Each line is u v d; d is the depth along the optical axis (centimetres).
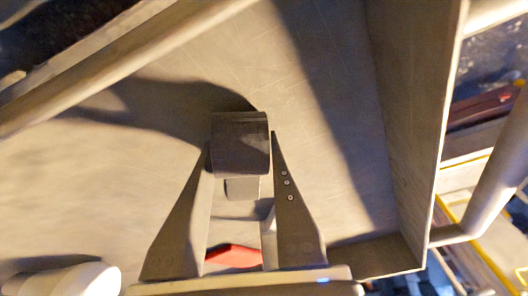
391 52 10.3
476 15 7.8
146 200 21.6
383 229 36.6
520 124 14.2
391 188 25.9
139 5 62.4
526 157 15.8
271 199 24.4
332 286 7.3
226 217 26.4
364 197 26.8
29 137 14.4
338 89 14.5
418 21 7.4
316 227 9.3
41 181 17.7
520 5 7.8
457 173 131.5
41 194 18.9
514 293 70.0
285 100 14.6
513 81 111.2
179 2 9.0
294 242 9.0
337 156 19.9
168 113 14.3
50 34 79.2
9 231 22.6
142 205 22.2
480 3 7.7
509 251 122.1
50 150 15.4
